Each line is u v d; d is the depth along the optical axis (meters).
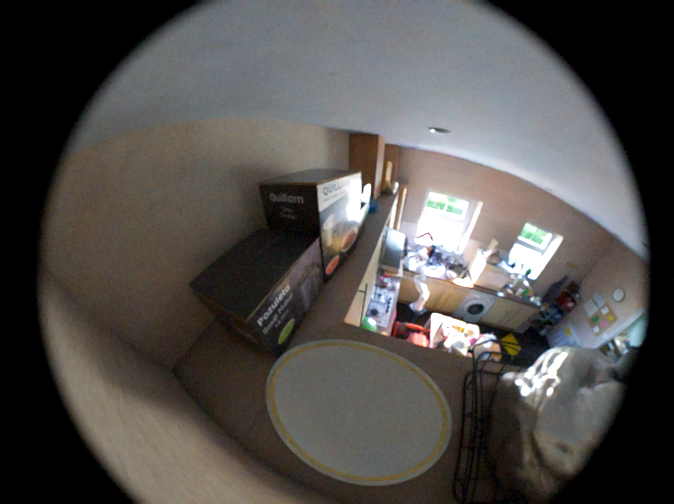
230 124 0.254
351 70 0.125
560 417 0.056
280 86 0.156
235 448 0.159
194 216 0.270
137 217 0.156
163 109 0.092
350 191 0.438
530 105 0.073
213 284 0.255
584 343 1.083
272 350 0.282
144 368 0.153
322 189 0.319
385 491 0.132
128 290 0.161
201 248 0.309
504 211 1.768
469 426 0.192
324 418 0.227
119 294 0.144
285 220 0.398
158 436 0.069
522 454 0.069
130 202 0.136
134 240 0.161
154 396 0.121
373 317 1.842
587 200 0.291
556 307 1.967
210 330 0.351
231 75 0.093
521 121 0.123
